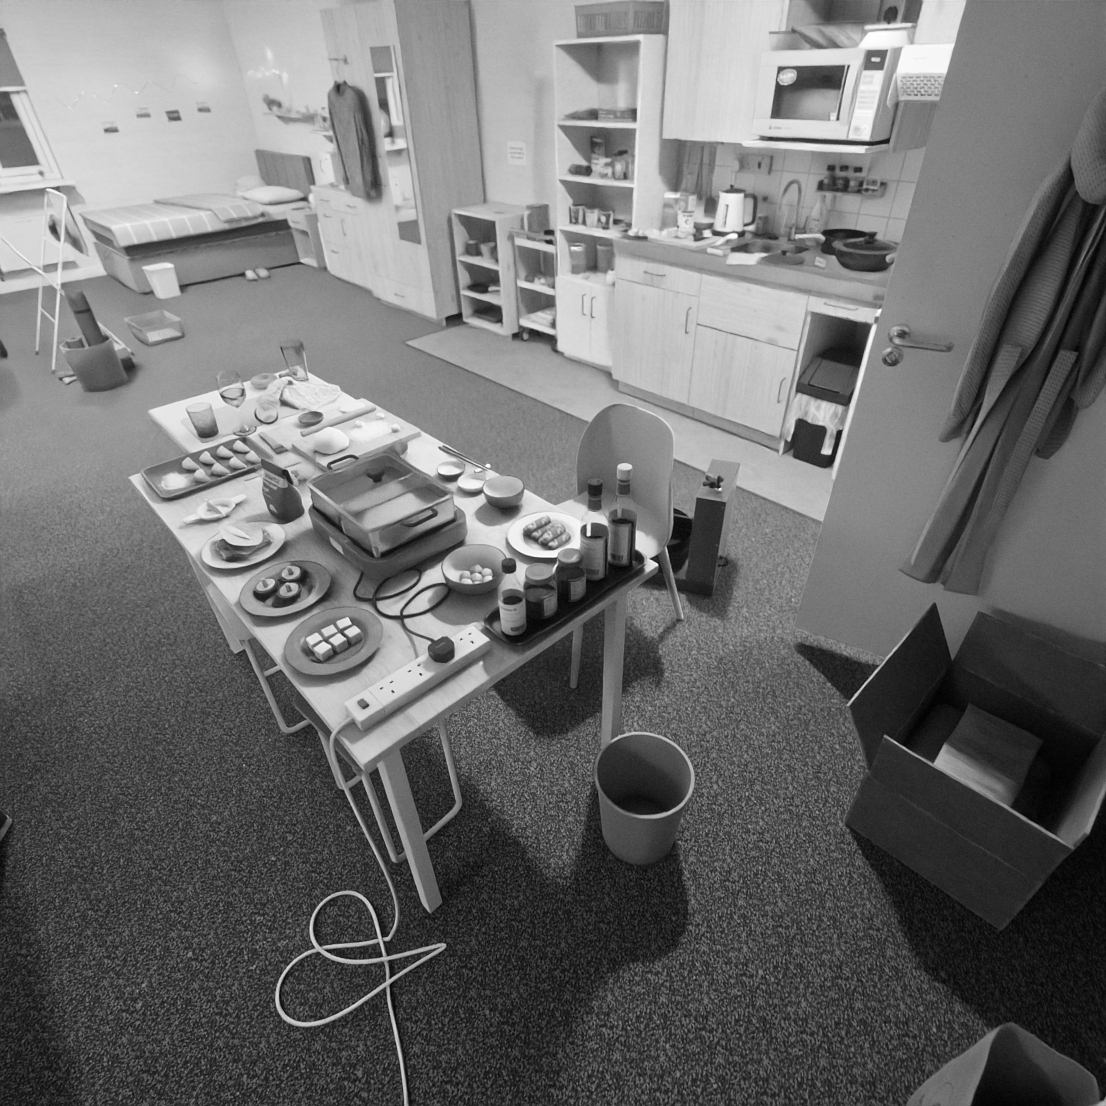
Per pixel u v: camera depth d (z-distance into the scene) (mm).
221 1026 1449
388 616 1414
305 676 1286
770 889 1656
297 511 1730
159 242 6205
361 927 1608
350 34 4501
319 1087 1357
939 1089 1151
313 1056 1400
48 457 3653
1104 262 1297
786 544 2824
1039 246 1355
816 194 3281
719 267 3201
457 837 1790
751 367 3335
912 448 1770
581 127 3948
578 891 1665
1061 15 1217
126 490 3339
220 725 2118
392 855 1688
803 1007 1449
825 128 2639
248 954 1566
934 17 2365
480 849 1761
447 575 1480
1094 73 1235
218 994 1499
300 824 1833
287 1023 1450
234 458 1953
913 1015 1432
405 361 4706
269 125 7098
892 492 1863
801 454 3378
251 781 1948
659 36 3277
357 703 1189
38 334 4969
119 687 2262
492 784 1919
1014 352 1408
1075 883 1649
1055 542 1717
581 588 1415
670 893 1655
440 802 1876
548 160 4459
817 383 3136
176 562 2834
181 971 1540
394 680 1232
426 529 1536
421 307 5339
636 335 3807
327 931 1603
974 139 1370
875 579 2038
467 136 4762
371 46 4394
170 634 2470
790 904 1626
